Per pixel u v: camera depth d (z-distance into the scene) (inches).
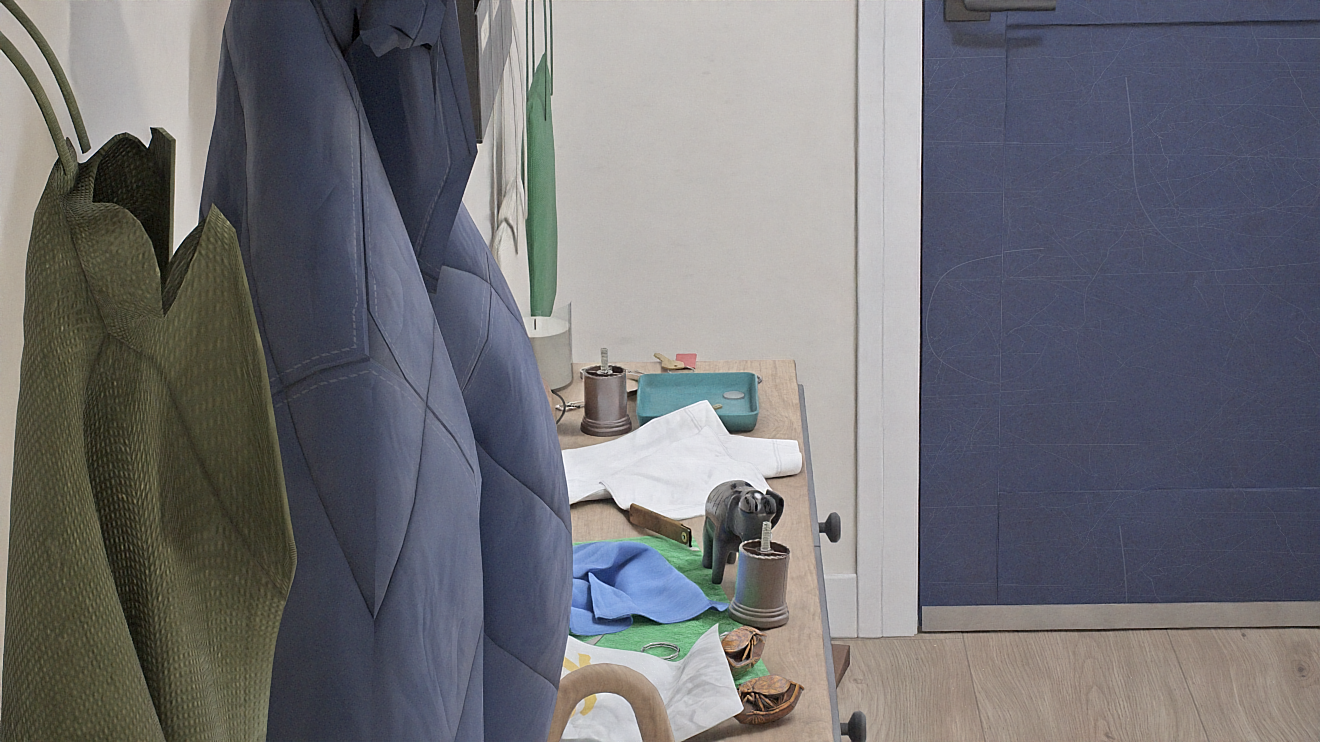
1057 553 170.80
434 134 52.20
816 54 161.55
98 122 52.96
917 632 172.70
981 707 162.63
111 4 54.28
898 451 168.49
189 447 35.63
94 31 52.74
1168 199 164.30
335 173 49.58
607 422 112.12
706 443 109.58
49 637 34.79
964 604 171.88
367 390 48.18
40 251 33.82
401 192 52.43
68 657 34.76
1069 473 169.55
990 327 166.47
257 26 50.23
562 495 61.72
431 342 50.50
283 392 48.28
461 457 50.48
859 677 166.78
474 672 49.74
